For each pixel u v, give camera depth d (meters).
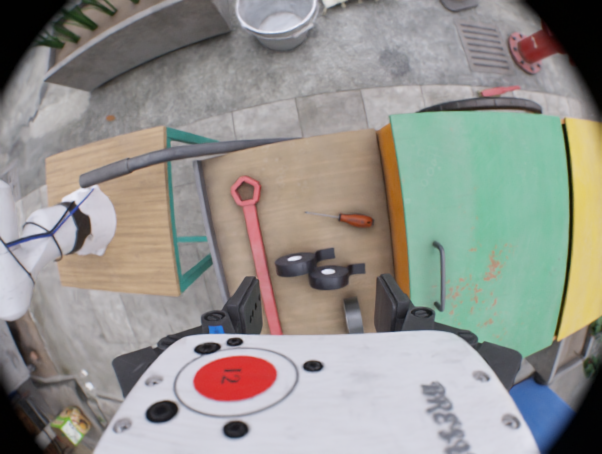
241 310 0.124
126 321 1.520
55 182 0.621
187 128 1.260
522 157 0.445
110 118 1.261
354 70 1.157
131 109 1.248
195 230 1.365
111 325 1.541
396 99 1.173
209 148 0.582
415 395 0.053
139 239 0.637
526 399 1.256
